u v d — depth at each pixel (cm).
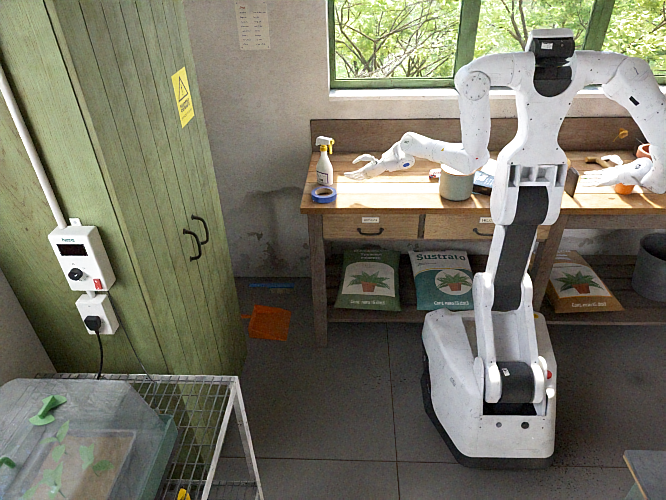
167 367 141.7
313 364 239.5
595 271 264.7
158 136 130.3
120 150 109.4
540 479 186.5
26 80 93.2
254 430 208.1
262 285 283.7
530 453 181.1
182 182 148.4
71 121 97.7
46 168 104.2
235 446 201.8
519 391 171.1
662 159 135.8
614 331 254.2
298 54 223.6
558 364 235.8
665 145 135.0
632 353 240.7
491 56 140.4
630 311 236.4
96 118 99.3
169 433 110.7
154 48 127.5
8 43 89.3
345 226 203.0
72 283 116.7
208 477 107.7
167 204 136.7
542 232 200.6
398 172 224.6
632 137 237.2
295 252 290.4
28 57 90.6
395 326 261.4
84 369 143.2
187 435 160.9
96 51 99.1
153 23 126.8
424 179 217.5
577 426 206.1
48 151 101.8
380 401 219.5
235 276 303.4
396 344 249.9
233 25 217.5
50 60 90.7
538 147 149.8
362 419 211.6
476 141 150.7
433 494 182.5
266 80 231.2
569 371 231.9
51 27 87.3
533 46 140.9
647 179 161.2
